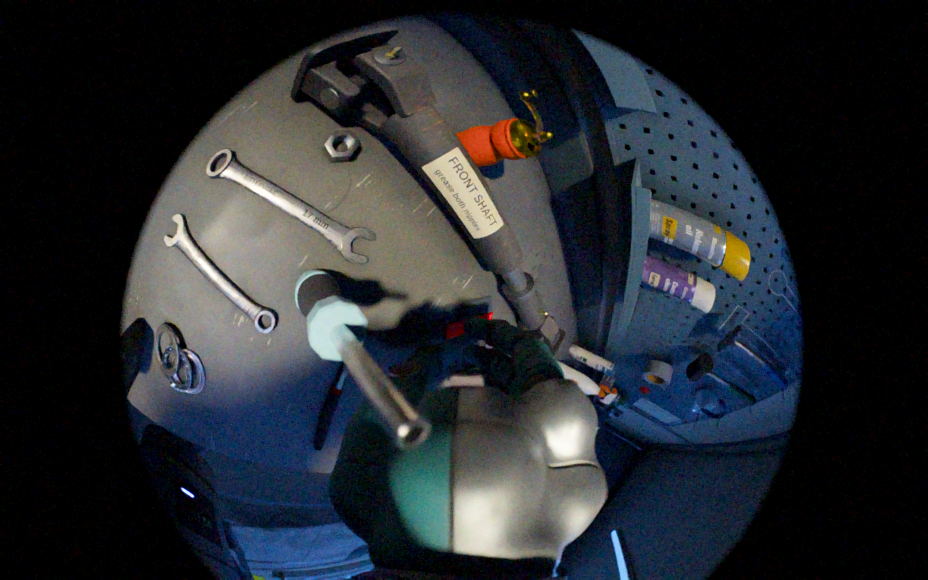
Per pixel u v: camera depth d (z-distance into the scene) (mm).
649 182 167
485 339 244
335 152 106
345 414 252
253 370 146
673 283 230
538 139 124
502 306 392
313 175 115
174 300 53
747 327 142
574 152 220
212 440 108
